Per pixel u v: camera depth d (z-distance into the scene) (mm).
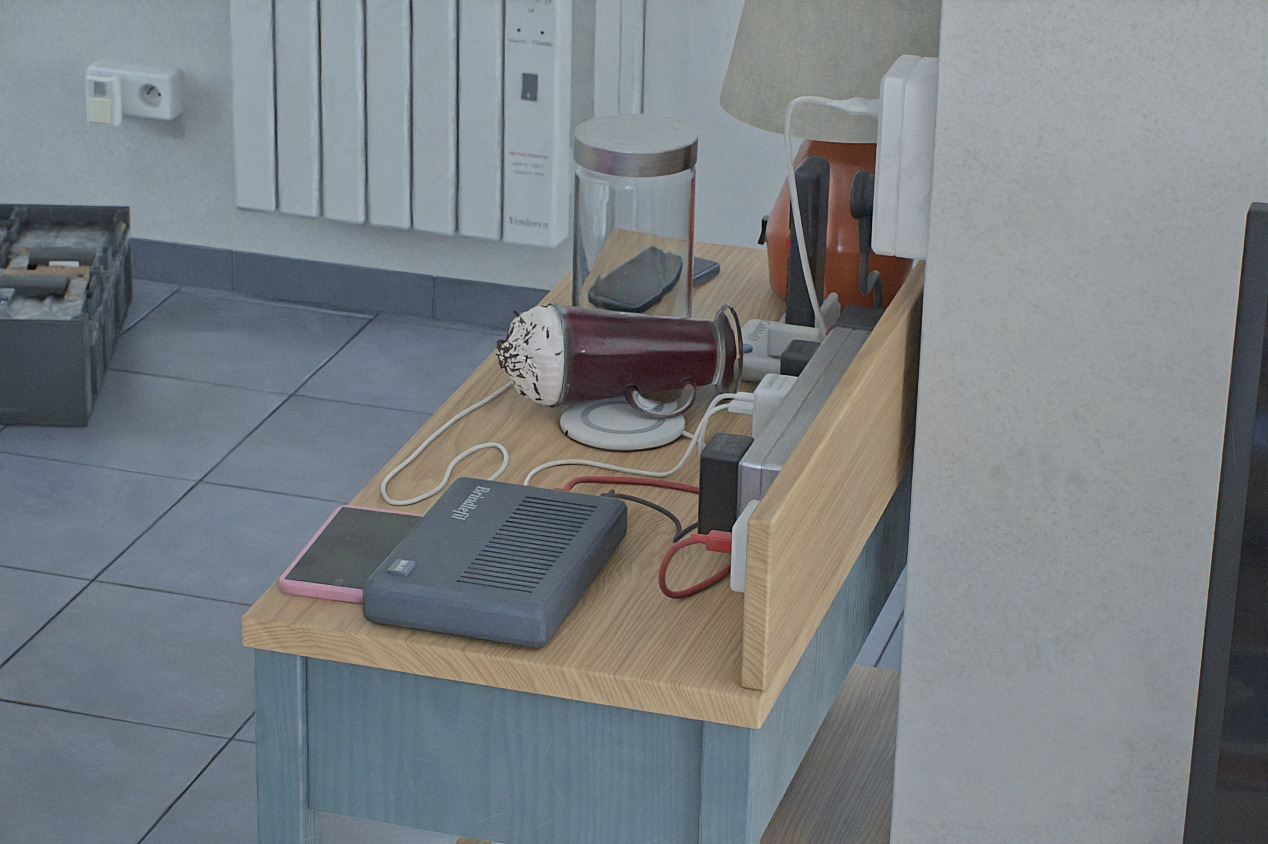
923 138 2460
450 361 4893
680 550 2391
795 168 2844
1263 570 2263
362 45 4827
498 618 2225
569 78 4805
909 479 2703
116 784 3678
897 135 2465
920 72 2465
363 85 4852
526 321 2594
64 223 5014
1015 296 2470
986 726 2611
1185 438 2472
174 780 3689
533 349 2575
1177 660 2541
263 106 4905
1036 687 2585
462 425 2600
